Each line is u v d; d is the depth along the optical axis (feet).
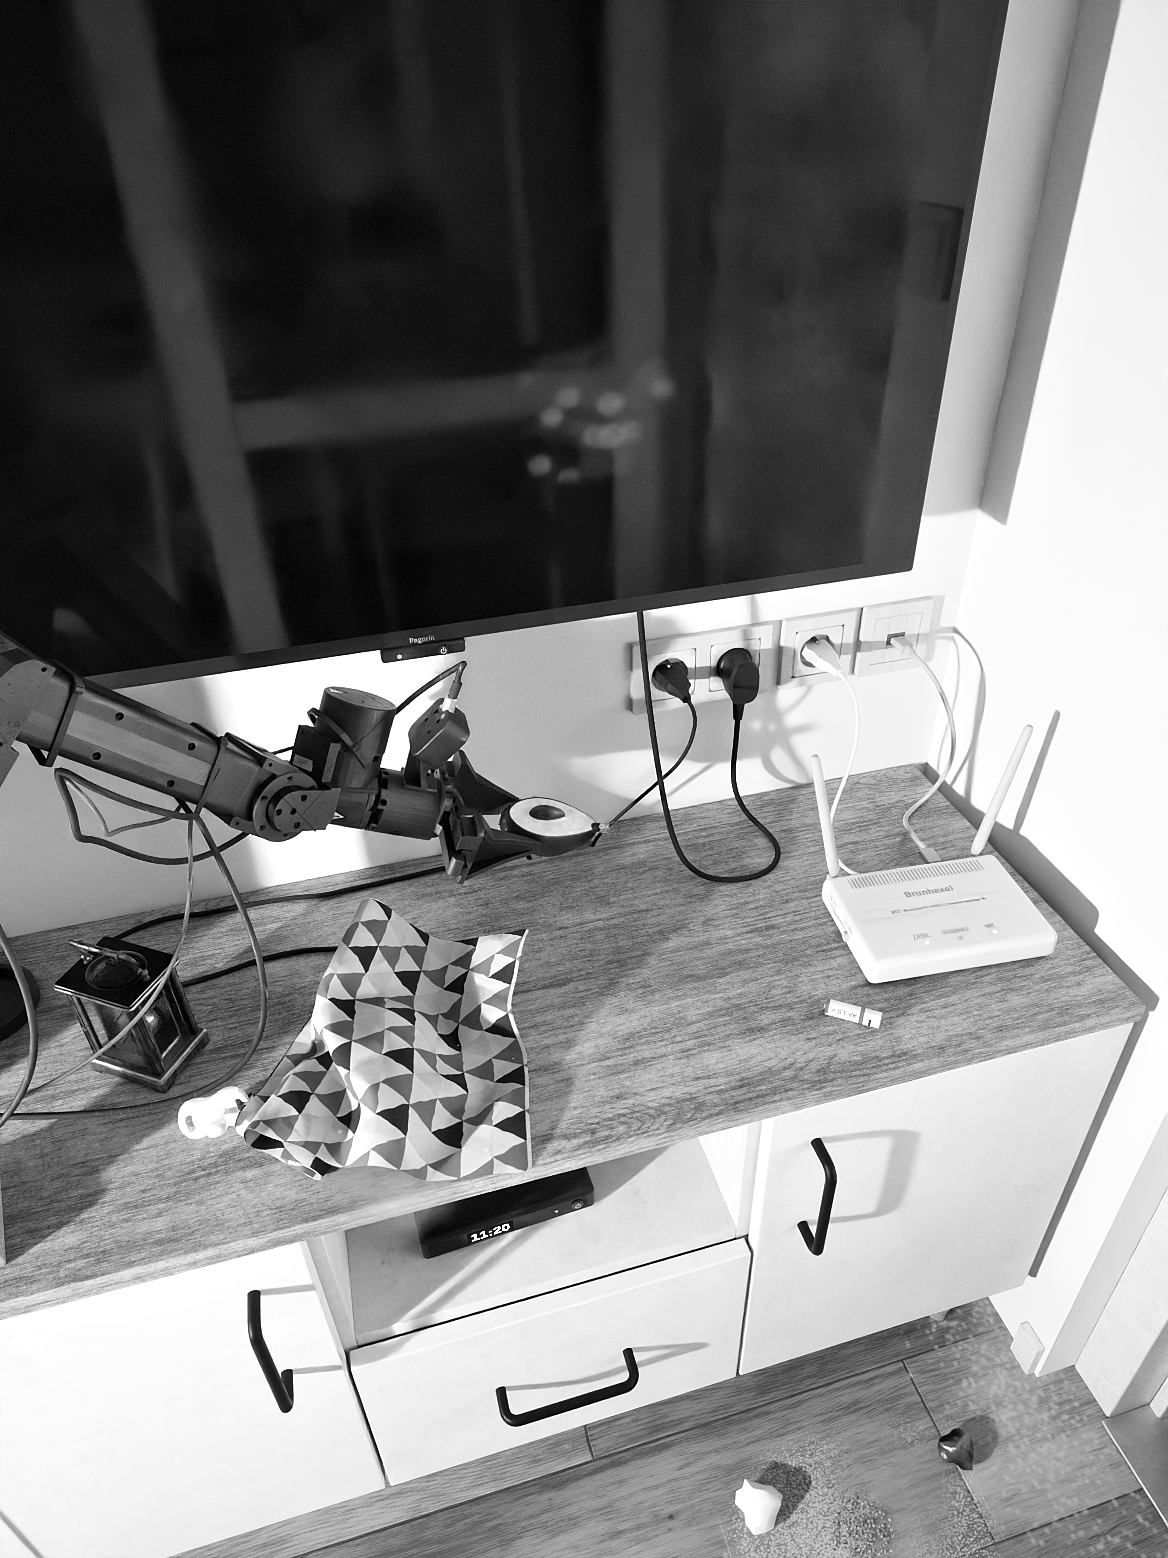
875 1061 2.807
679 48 2.109
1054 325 2.917
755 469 2.687
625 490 2.621
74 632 2.442
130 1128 2.691
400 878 3.474
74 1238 2.440
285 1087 2.663
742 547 2.807
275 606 2.541
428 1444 3.266
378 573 2.566
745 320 2.461
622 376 2.456
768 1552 3.576
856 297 2.503
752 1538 3.611
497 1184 2.572
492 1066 2.821
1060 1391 3.979
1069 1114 3.196
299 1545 3.629
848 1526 3.633
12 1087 2.811
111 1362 2.561
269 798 2.564
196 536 2.394
